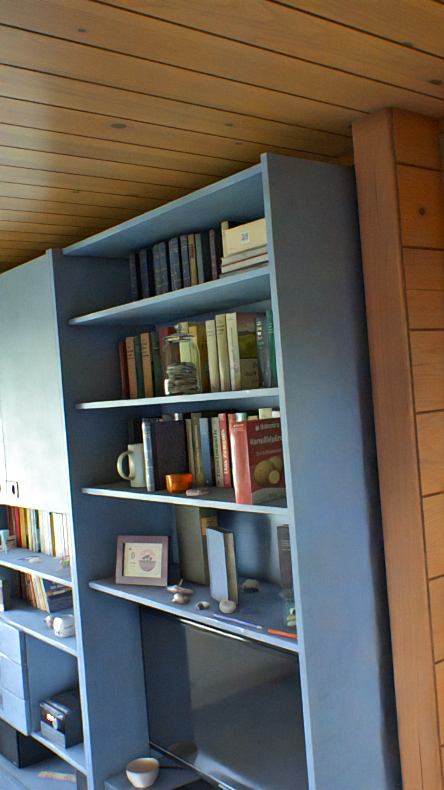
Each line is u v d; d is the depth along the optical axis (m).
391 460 1.647
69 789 2.789
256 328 1.936
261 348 1.924
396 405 1.627
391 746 1.698
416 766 1.646
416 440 1.608
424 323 1.634
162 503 2.525
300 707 1.856
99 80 1.359
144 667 2.419
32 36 1.180
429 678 1.605
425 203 1.654
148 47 1.246
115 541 2.412
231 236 1.783
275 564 2.140
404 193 1.612
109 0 1.092
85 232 2.549
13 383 2.642
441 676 1.617
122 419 2.446
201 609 1.937
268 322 1.897
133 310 2.098
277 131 1.700
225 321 2.034
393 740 1.703
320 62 1.355
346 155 1.908
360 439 1.680
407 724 1.658
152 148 1.749
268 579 2.168
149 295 2.292
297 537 1.554
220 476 2.086
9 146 1.667
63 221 2.374
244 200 1.847
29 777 2.904
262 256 1.726
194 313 2.292
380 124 1.612
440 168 1.692
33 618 2.866
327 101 1.544
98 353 2.404
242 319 2.010
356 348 1.685
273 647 1.928
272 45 1.274
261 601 1.978
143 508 2.479
